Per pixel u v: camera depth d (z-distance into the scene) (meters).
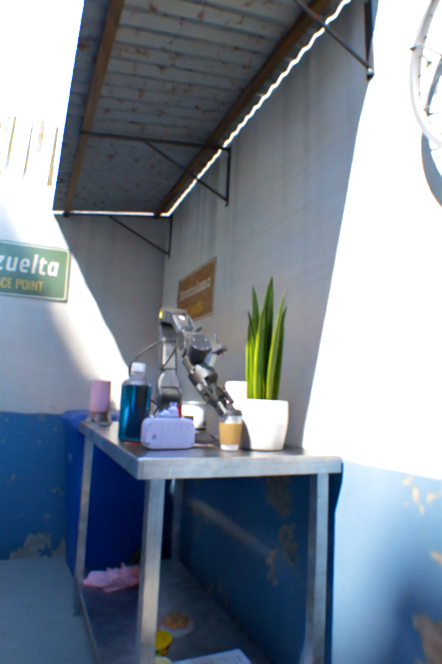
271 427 1.175
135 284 2.948
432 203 0.974
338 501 1.159
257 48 1.527
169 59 1.535
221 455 1.045
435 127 0.984
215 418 1.969
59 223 2.788
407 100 1.074
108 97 1.713
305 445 1.324
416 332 0.982
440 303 0.929
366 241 1.168
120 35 1.387
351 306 1.198
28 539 2.492
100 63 1.454
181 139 2.109
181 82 1.677
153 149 1.982
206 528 1.931
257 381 1.224
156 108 1.824
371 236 1.151
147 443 1.082
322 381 1.282
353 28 1.308
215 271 2.147
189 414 1.725
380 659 0.961
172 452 1.057
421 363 0.960
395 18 1.138
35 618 1.818
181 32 1.405
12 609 1.879
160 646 1.298
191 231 2.578
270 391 1.224
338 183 1.308
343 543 1.122
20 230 2.684
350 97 1.292
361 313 1.158
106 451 1.288
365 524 1.058
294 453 1.149
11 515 2.472
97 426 1.732
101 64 1.459
